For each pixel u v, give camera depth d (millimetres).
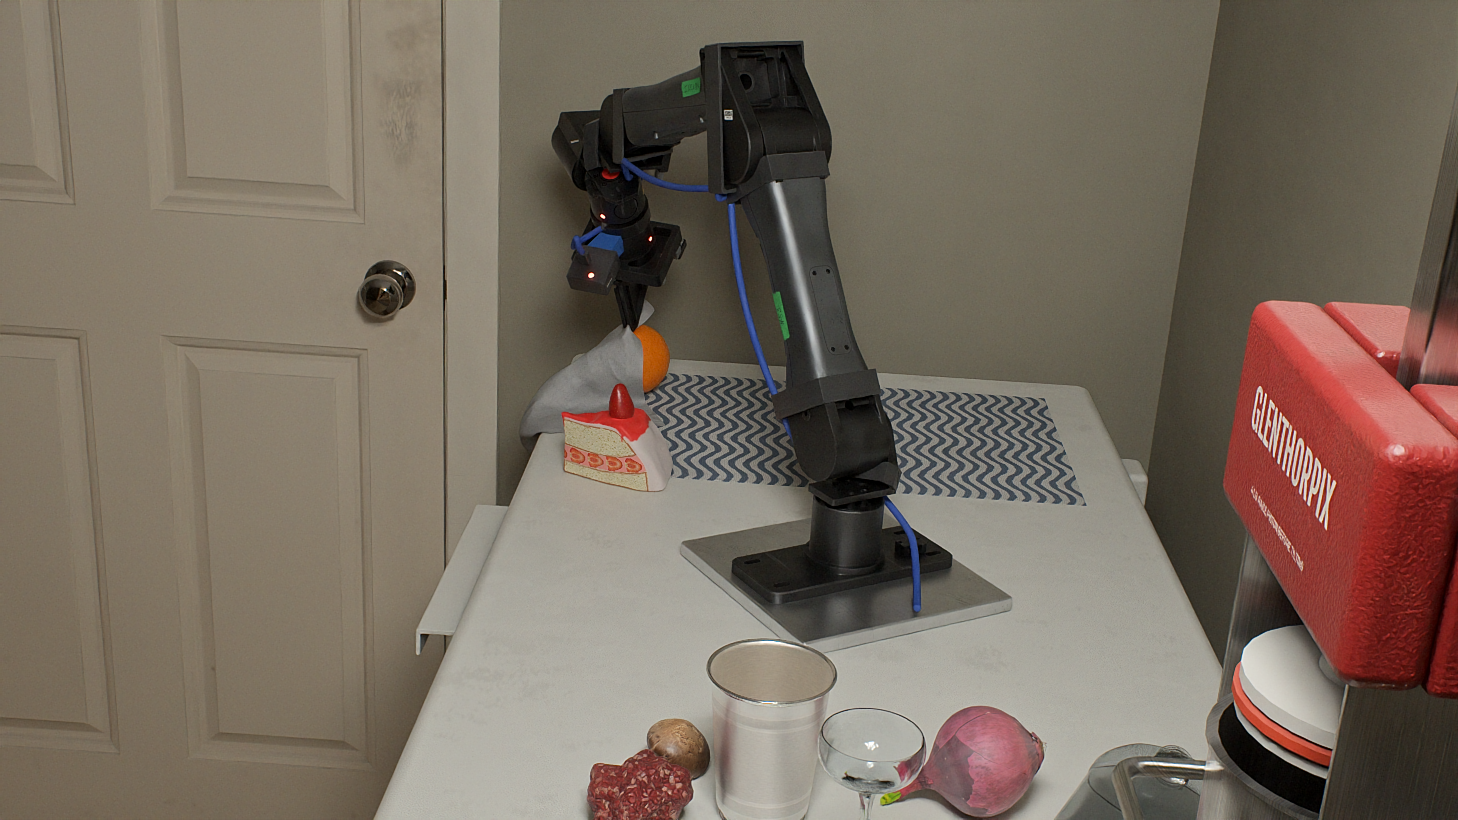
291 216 2045
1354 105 1428
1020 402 1913
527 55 1960
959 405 1892
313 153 2015
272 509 2180
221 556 2207
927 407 1879
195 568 2227
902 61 1942
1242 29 1800
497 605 1366
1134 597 1446
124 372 2122
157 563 2213
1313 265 1507
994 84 1946
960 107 1957
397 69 1974
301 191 2039
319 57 1975
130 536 2201
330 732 2292
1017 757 1081
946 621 1372
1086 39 1924
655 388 1890
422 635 1370
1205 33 1915
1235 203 1779
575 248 1662
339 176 2031
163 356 2115
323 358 2116
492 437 2110
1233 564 1695
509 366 2094
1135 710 1261
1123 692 1286
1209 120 1913
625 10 1937
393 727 2282
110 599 2235
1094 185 1981
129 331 2103
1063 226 2000
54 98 2018
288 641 2246
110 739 2323
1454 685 521
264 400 2128
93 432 2157
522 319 2072
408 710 2271
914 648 1335
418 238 2043
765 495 1615
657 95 1544
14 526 2206
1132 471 1784
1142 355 2050
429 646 2236
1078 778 1167
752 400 1869
